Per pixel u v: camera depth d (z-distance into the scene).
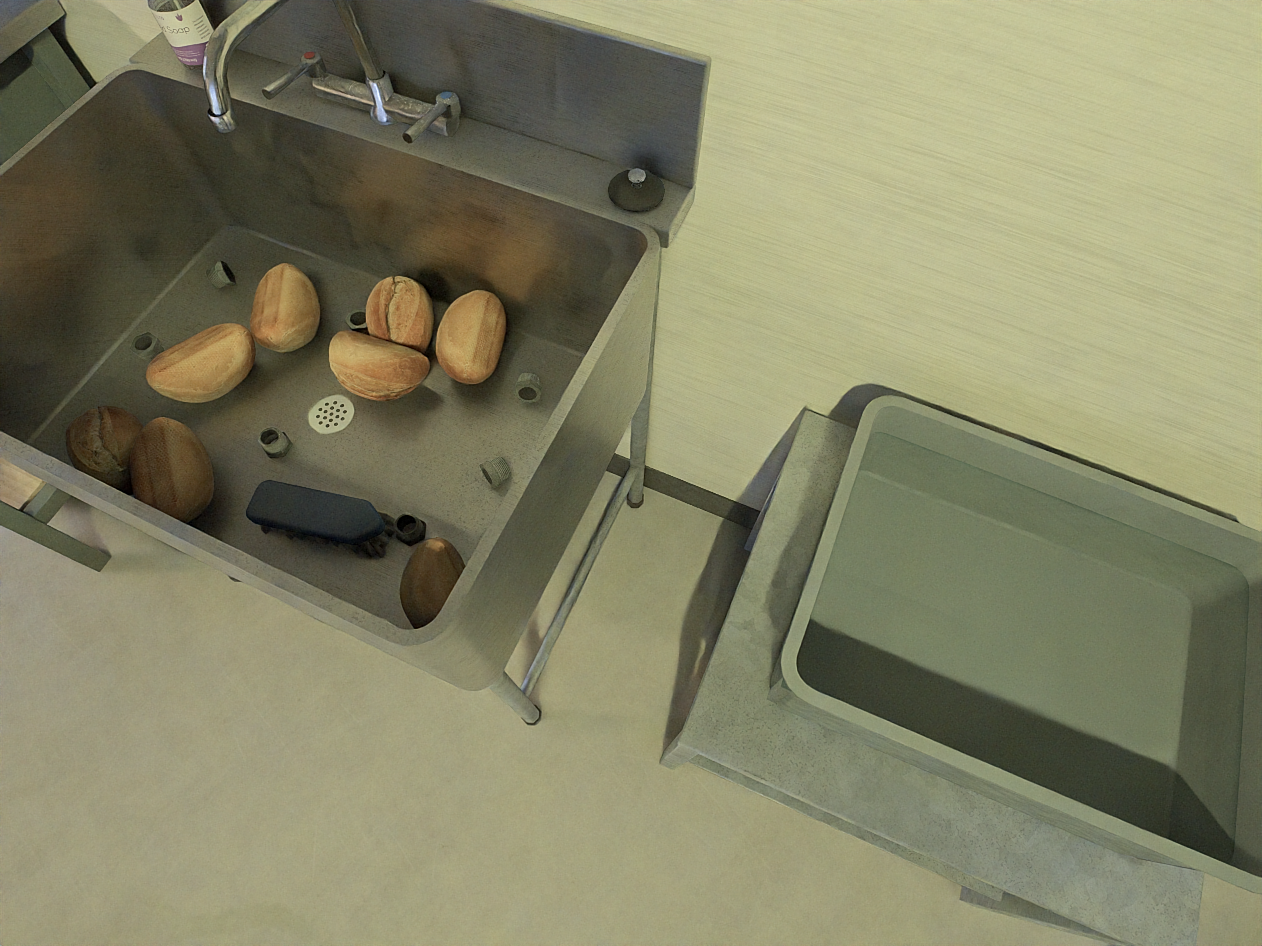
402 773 1.358
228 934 1.230
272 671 1.439
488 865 1.290
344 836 1.306
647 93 0.733
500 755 1.376
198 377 0.956
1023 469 0.855
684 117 0.740
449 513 0.944
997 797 0.808
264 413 1.008
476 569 0.611
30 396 0.961
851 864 1.300
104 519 1.580
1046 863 0.813
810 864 1.299
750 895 1.275
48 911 1.235
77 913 1.235
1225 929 1.251
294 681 1.431
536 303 1.001
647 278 0.777
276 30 0.870
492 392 1.030
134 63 0.923
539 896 1.269
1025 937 1.247
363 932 1.237
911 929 1.253
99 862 1.274
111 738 1.372
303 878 1.273
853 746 0.870
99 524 1.575
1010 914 1.111
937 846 0.821
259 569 0.608
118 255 1.009
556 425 0.676
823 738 0.874
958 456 0.886
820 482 1.031
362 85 0.853
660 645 1.478
